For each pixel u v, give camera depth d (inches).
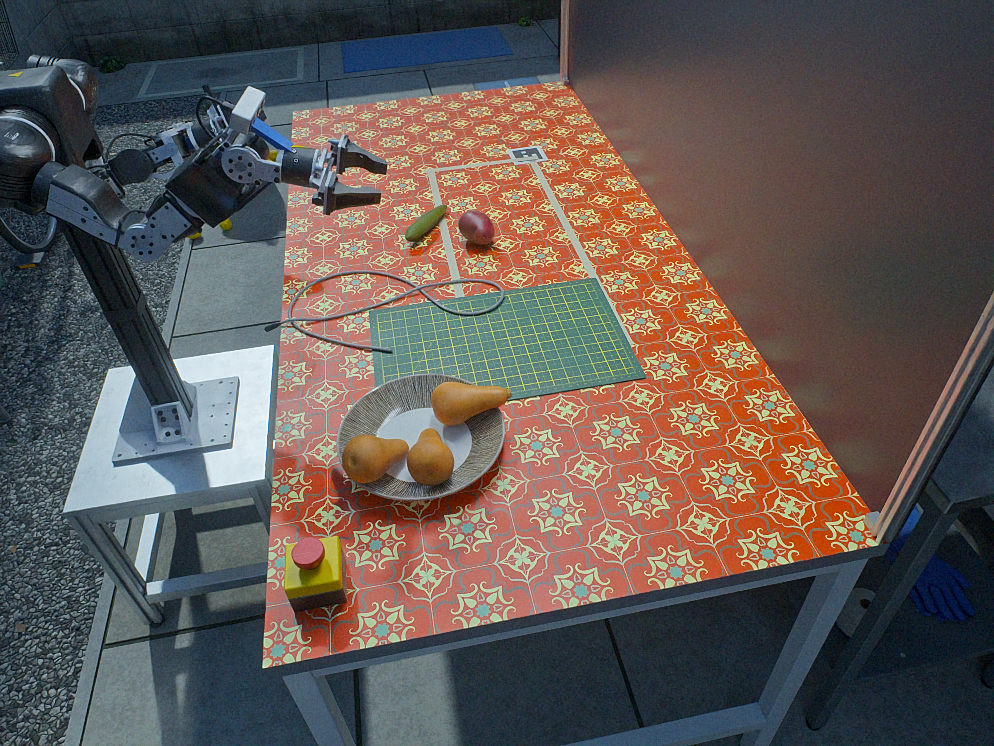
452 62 181.92
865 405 38.40
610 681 64.53
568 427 44.99
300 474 43.00
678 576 36.99
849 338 38.87
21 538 78.71
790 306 44.35
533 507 40.56
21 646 69.30
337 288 57.01
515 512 40.36
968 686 62.89
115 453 61.54
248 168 39.80
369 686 65.04
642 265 57.73
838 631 57.96
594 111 77.84
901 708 61.76
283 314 54.76
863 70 34.37
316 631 35.51
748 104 45.50
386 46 192.34
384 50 190.06
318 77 178.07
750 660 65.41
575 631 68.18
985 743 59.41
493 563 37.98
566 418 45.57
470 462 42.50
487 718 62.56
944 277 31.33
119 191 56.47
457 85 170.33
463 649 67.29
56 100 44.42
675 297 54.44
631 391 47.14
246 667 66.78
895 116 32.74
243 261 117.74
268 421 64.26
